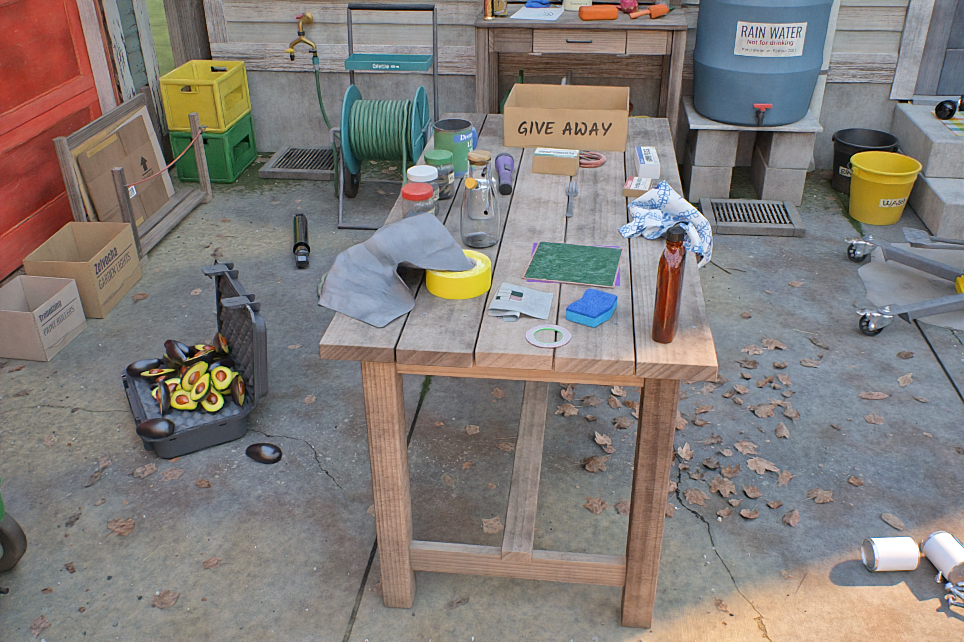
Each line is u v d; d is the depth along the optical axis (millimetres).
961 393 2904
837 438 2702
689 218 2119
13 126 3676
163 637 2070
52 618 2122
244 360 2753
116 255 3475
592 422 2785
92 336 3278
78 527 2394
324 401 2899
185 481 2556
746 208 4173
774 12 3777
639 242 2043
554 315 1749
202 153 4303
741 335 3239
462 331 1698
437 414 2830
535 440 2371
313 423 2794
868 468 2577
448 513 2428
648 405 1763
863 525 2372
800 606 2132
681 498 2472
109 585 2212
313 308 3448
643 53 4052
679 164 4822
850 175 4356
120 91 4285
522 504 2152
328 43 4736
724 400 2882
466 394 2926
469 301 1803
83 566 2269
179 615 2126
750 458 2622
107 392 2957
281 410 2857
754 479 2540
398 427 1867
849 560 2262
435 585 2201
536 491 2193
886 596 2157
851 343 3183
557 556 2034
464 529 2373
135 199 4003
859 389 2930
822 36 3933
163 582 2219
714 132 4154
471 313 1759
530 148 2625
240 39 4782
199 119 4471
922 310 3205
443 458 2636
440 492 2504
